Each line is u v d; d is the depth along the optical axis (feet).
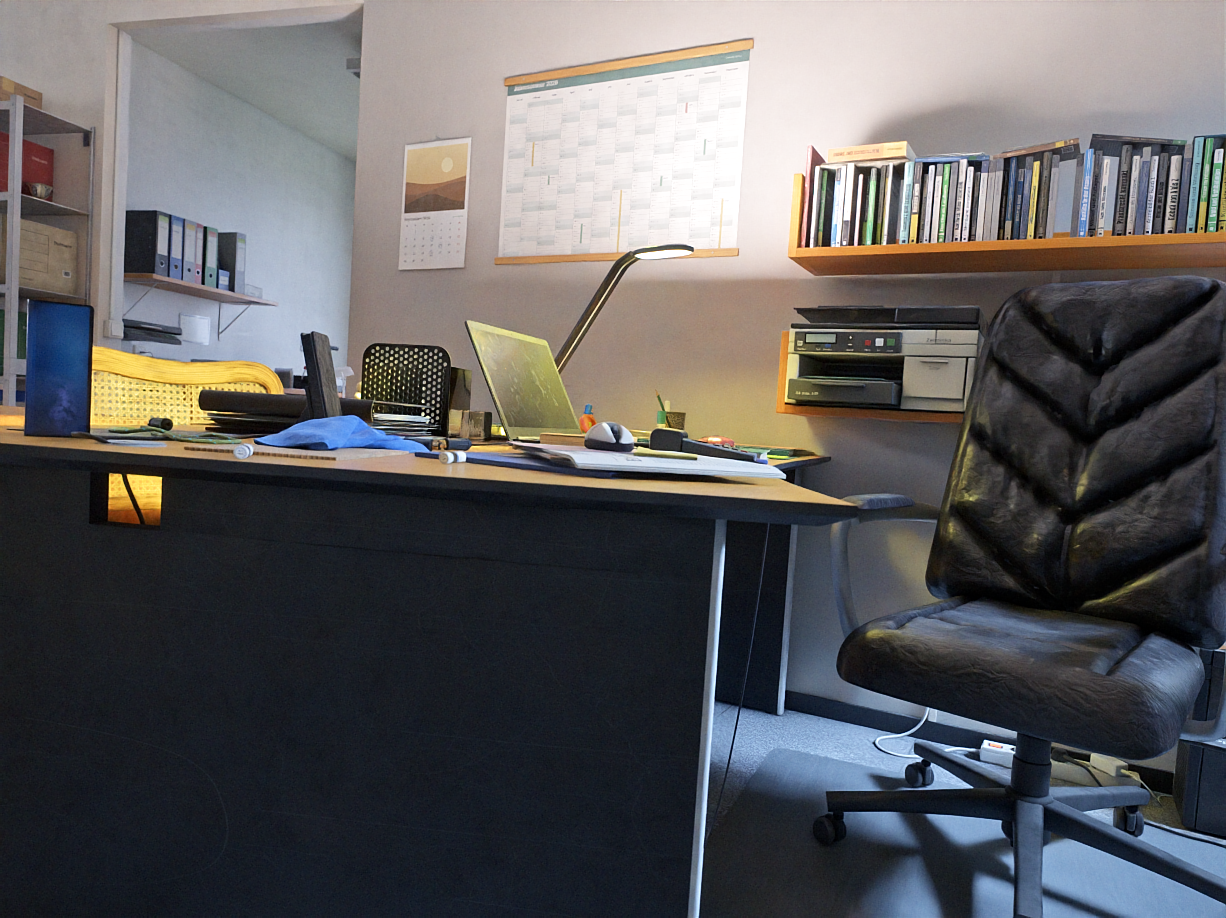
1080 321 5.711
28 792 3.301
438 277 9.899
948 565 5.722
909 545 7.478
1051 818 5.054
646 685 2.925
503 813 3.021
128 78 11.801
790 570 7.711
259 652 3.132
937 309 6.413
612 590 2.927
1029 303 5.962
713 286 8.299
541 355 6.267
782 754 6.881
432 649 3.033
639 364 8.692
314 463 2.836
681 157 8.424
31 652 3.272
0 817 3.324
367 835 3.101
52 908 3.308
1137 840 4.827
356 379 10.533
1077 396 5.586
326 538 3.073
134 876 3.249
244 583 3.128
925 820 5.856
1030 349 5.845
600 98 8.840
